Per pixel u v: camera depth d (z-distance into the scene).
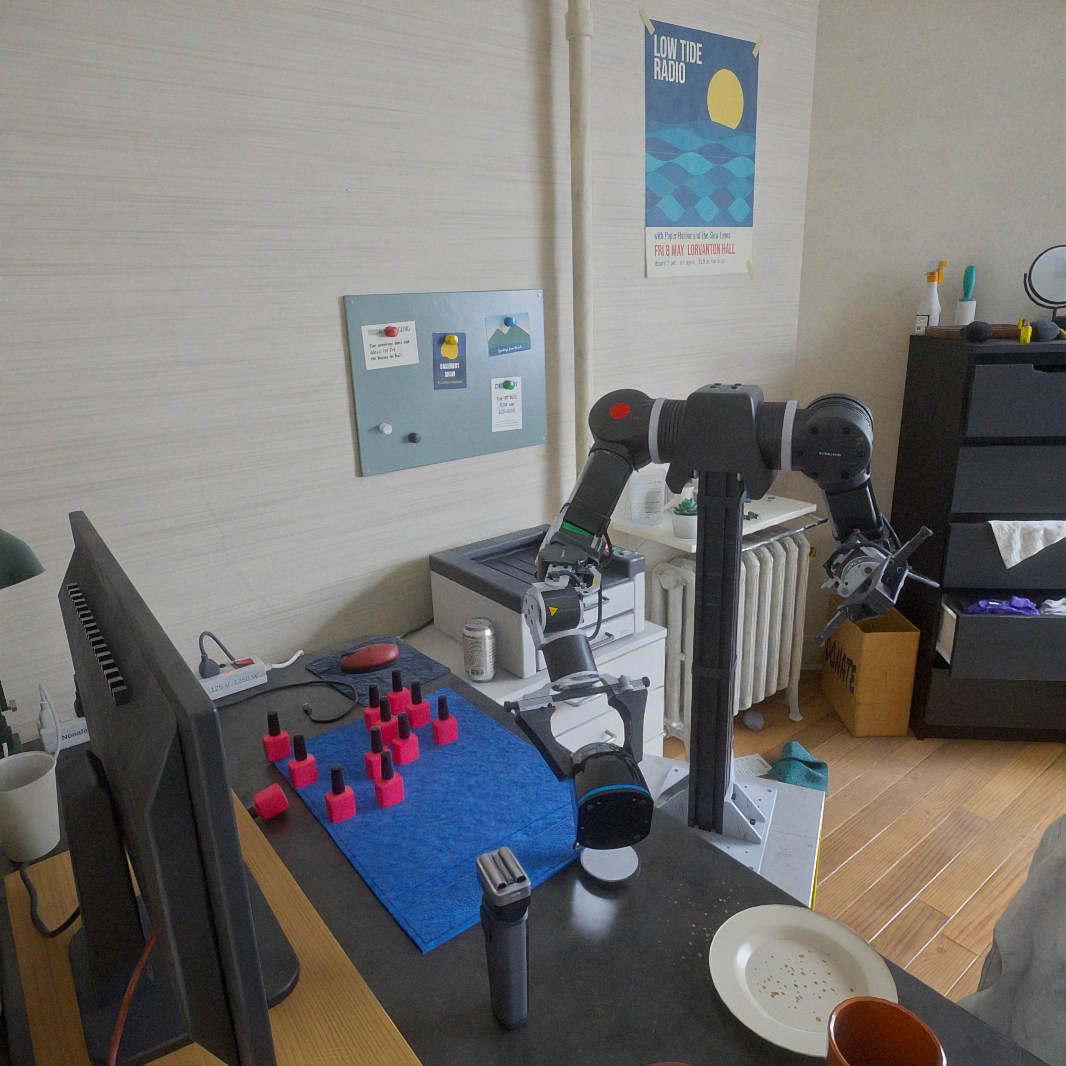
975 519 2.209
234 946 0.427
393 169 1.584
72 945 0.683
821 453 1.066
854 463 1.057
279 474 1.571
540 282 1.873
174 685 0.416
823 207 2.443
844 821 2.064
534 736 0.856
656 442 1.150
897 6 2.264
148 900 0.528
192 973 0.459
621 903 0.846
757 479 1.101
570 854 0.915
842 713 2.529
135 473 1.404
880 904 1.786
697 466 1.131
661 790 1.442
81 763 0.605
